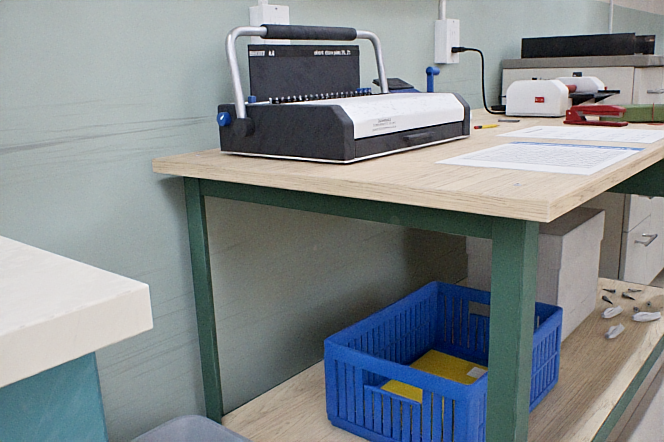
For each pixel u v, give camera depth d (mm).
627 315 1597
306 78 1125
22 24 871
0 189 878
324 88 1167
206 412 1173
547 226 1432
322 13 1355
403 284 1764
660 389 1688
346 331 1163
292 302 1404
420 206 772
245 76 1208
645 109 1335
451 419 972
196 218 1064
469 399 943
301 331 1441
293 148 939
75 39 935
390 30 1558
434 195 704
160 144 1078
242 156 1025
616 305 1666
